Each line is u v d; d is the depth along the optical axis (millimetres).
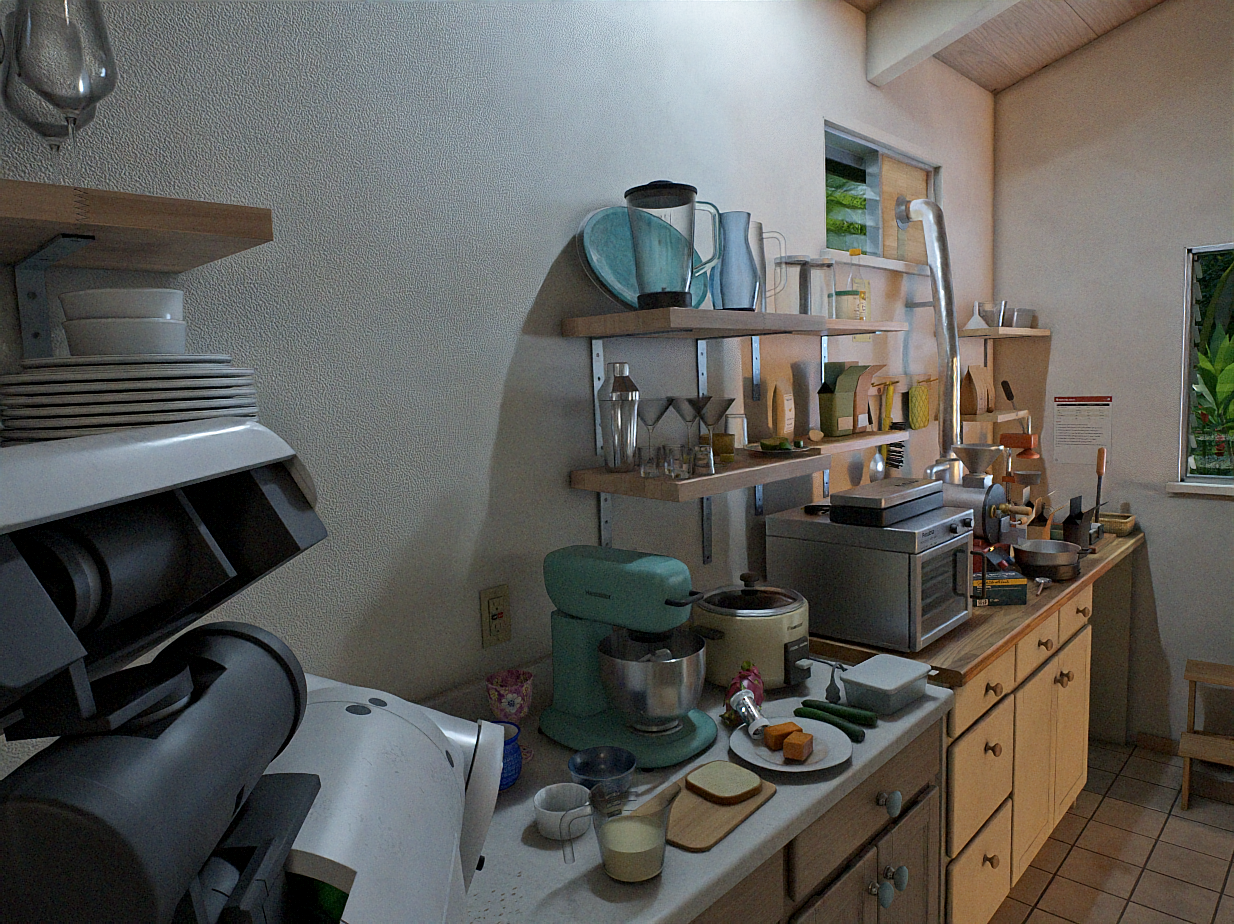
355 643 1391
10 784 146
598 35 1738
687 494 1543
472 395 1544
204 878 205
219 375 934
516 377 1619
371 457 1397
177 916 178
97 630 179
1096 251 3220
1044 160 3313
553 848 1179
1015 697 2201
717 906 1137
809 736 1419
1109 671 3315
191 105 1161
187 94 1156
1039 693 2373
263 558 229
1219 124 2901
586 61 1716
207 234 885
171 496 202
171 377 889
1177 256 3035
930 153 2979
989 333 2930
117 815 148
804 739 1402
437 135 1461
